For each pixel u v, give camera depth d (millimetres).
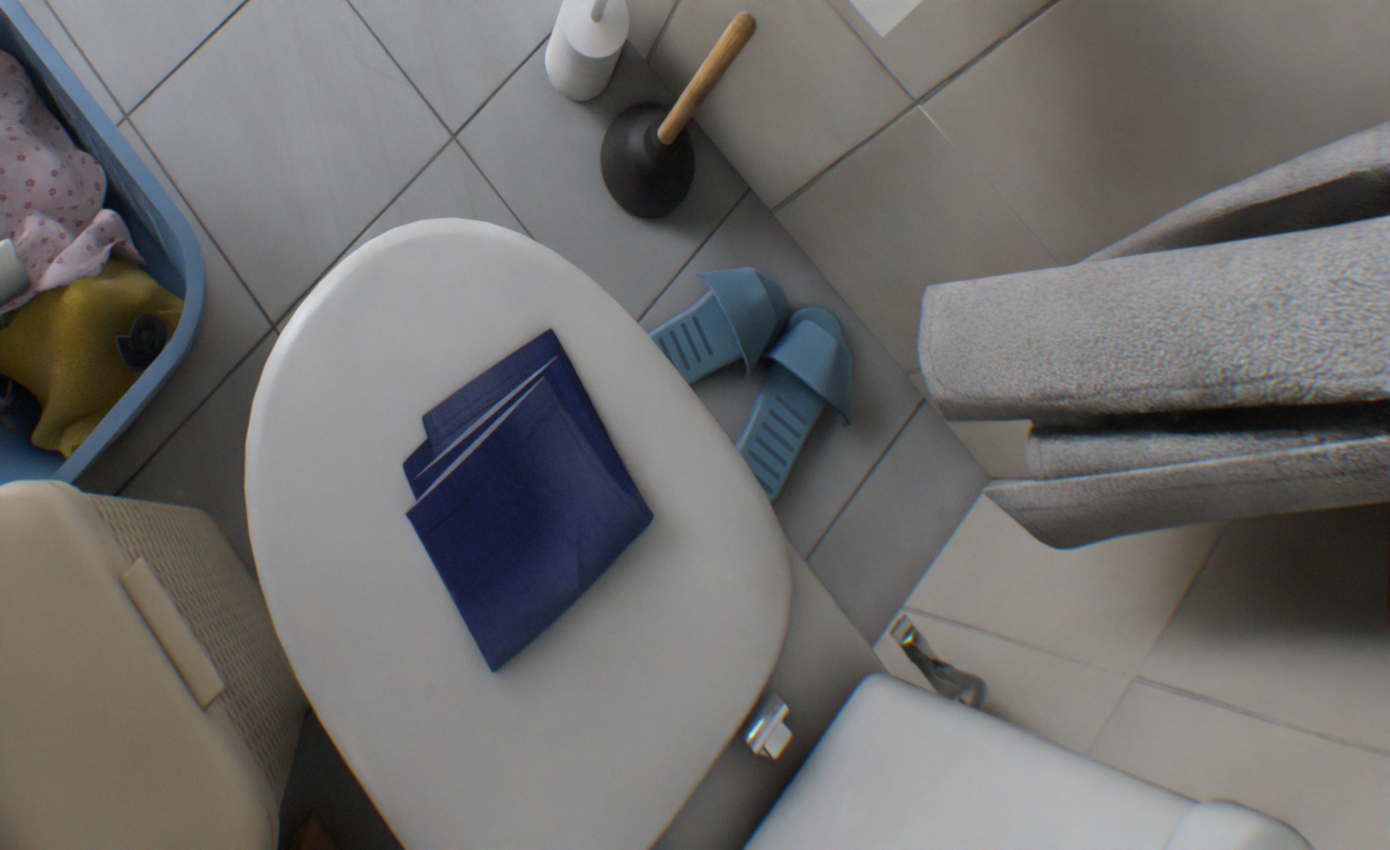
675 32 1201
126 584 652
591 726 700
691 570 729
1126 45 662
